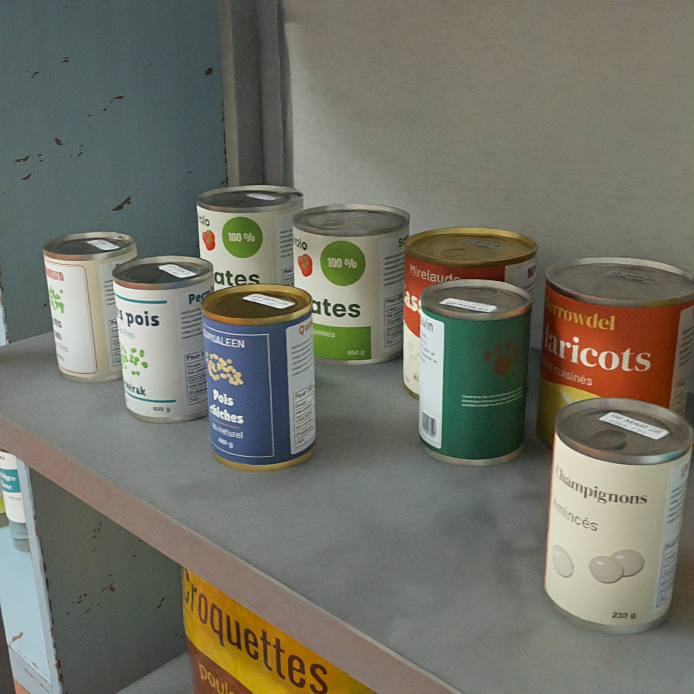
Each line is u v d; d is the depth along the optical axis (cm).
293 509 58.7
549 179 80.2
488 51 81.1
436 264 68.7
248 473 63.1
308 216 82.9
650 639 46.8
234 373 61.0
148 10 95.8
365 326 79.4
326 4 92.6
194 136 103.6
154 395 69.7
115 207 98.6
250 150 101.8
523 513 58.0
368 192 95.4
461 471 63.0
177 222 104.8
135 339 68.5
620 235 77.0
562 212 80.2
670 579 47.4
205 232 87.4
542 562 53.1
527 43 78.2
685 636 47.0
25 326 94.5
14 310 93.2
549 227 81.5
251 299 64.1
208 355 62.3
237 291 65.7
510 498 59.7
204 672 97.3
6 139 88.4
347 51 92.3
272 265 87.0
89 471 64.0
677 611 48.8
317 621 49.8
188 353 69.1
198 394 70.6
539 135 79.8
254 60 99.3
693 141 70.7
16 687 125.0
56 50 89.8
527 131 80.5
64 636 107.4
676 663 45.1
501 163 83.2
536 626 47.9
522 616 48.6
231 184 110.4
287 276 88.4
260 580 52.6
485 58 81.5
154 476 62.9
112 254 74.8
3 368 80.9
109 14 92.8
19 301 93.3
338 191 98.4
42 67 89.2
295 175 102.3
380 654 46.8
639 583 46.2
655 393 61.5
